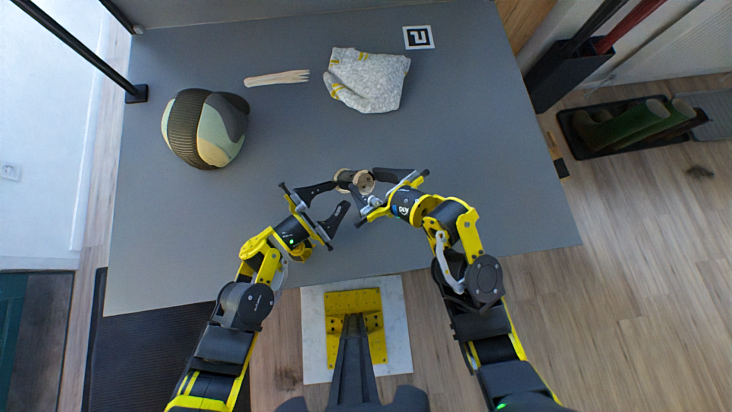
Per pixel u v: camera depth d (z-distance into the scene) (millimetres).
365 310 840
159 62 779
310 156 708
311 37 813
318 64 787
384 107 729
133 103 738
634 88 1670
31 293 1118
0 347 1003
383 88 707
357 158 709
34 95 1236
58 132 1320
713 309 1325
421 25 834
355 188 455
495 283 332
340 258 638
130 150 703
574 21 1137
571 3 1068
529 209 680
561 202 687
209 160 630
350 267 633
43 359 1127
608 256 1385
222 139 610
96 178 1446
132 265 625
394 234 656
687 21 1156
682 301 1332
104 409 1162
